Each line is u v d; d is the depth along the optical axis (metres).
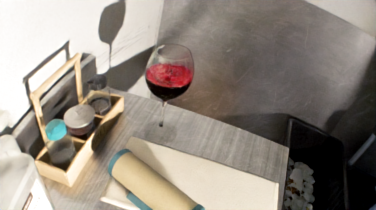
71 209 0.481
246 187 0.609
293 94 1.106
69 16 0.419
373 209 0.932
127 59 0.846
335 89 1.021
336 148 1.215
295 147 1.301
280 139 1.342
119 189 0.527
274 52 0.962
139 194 0.491
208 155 0.630
